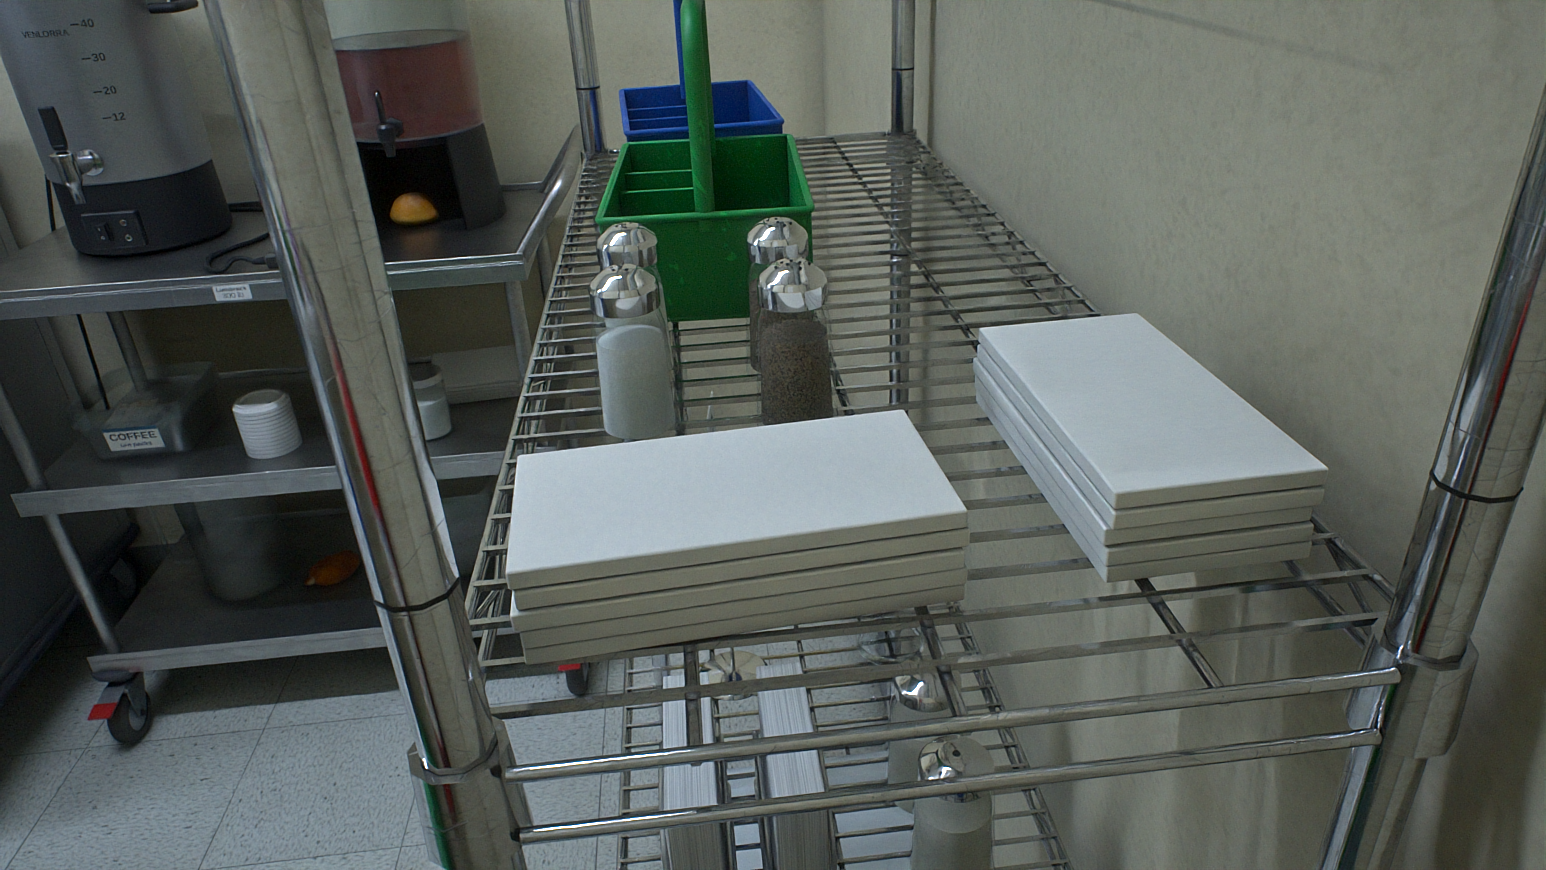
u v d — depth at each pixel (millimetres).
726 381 581
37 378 1866
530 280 2032
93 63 1489
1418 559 341
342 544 2055
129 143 1548
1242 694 345
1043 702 914
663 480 401
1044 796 936
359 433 266
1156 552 395
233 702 1910
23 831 1660
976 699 1160
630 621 368
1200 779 619
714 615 374
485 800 328
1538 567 350
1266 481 388
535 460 420
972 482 1093
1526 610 357
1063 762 874
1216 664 586
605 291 478
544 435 528
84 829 1659
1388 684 351
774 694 803
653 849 1578
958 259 751
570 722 1828
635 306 481
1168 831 672
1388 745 365
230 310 1993
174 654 1773
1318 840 498
